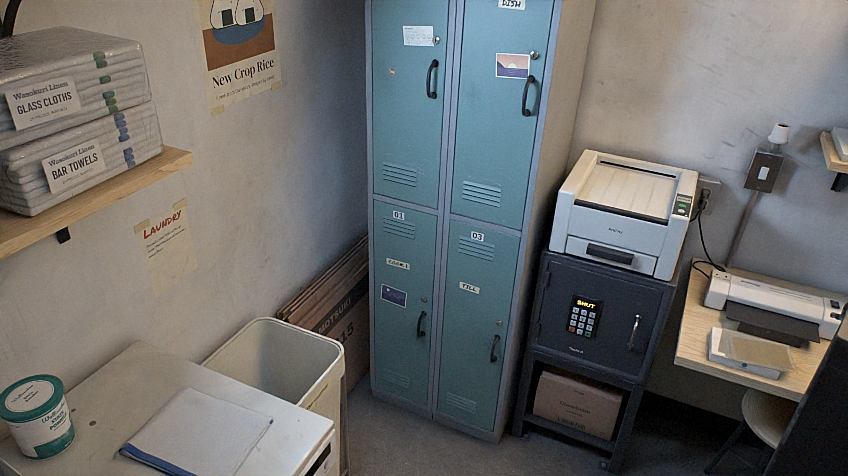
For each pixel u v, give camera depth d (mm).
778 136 1677
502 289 1902
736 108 1787
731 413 2280
